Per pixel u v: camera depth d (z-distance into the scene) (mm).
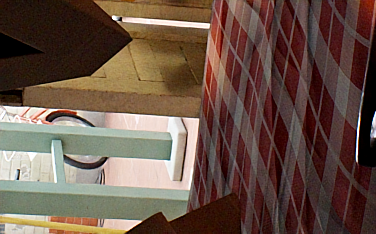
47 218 7955
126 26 2170
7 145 4820
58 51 170
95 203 4287
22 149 4834
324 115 332
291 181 359
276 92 378
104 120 7803
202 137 497
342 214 308
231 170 441
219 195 457
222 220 152
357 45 309
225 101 460
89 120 7789
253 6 427
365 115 278
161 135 4949
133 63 2005
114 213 4309
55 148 4743
